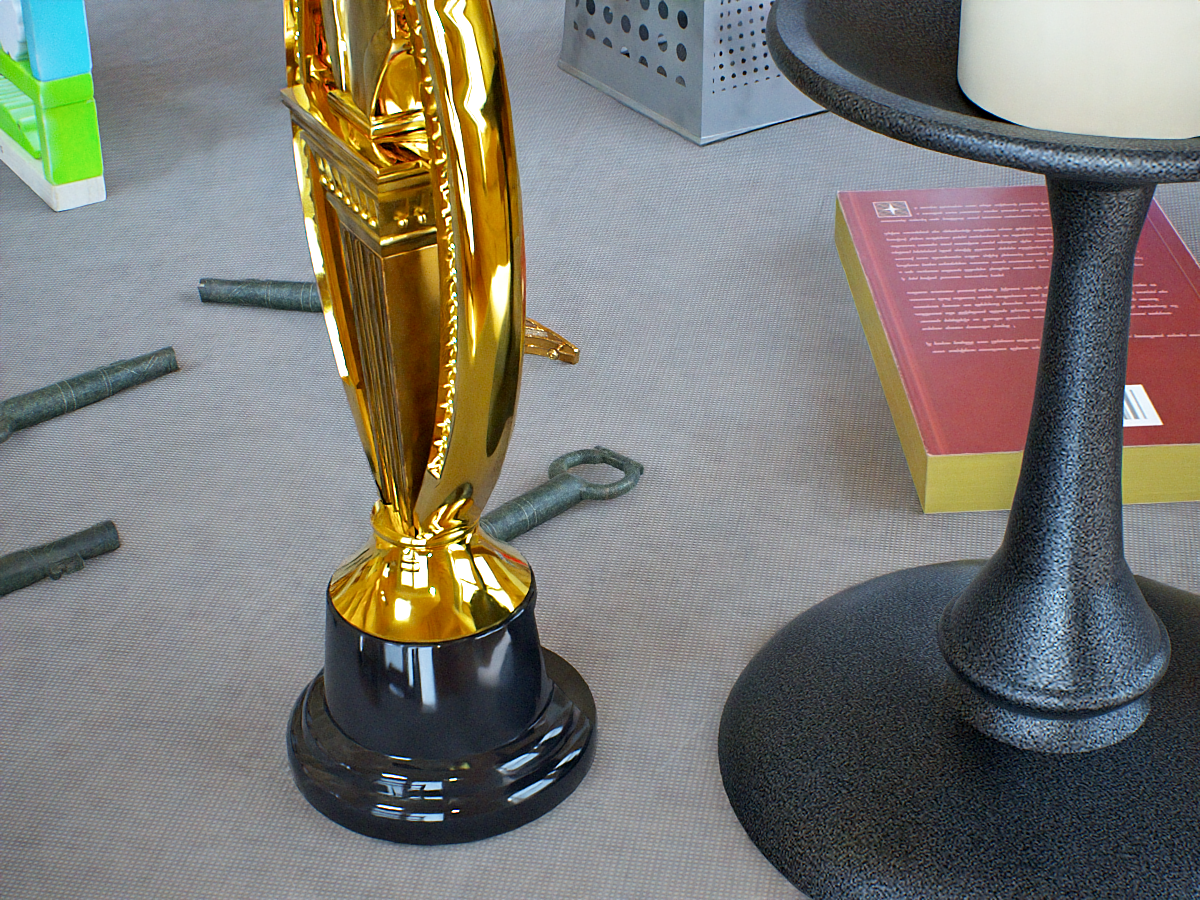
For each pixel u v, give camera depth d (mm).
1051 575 454
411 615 458
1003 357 622
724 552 571
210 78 895
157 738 507
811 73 382
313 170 451
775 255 731
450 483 430
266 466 616
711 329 684
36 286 724
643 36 909
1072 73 380
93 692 524
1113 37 374
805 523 583
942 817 452
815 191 777
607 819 478
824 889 450
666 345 675
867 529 579
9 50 773
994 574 466
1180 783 457
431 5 373
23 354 681
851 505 590
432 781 466
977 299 655
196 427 637
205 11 971
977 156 356
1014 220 705
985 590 467
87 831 478
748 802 474
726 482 602
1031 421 447
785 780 471
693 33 803
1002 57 389
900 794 459
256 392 655
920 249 687
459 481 429
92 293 718
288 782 492
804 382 652
